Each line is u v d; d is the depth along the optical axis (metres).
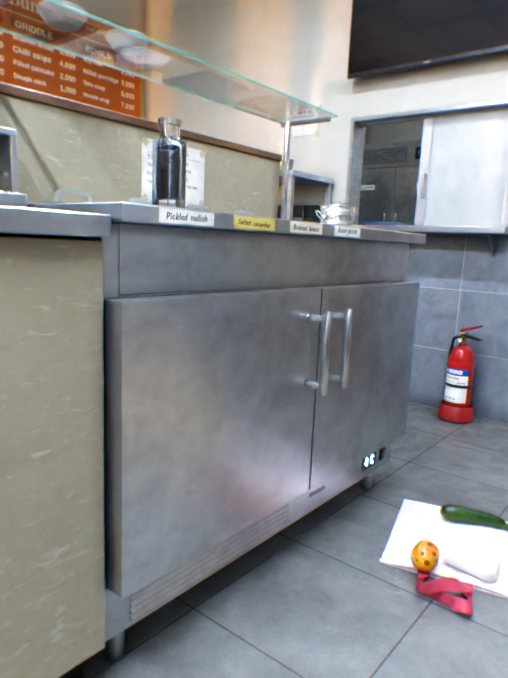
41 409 0.815
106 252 0.881
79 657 0.940
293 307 1.230
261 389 1.181
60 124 1.366
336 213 1.520
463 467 2.128
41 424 0.818
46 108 1.332
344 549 1.511
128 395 0.896
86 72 3.710
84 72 3.699
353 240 1.495
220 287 1.104
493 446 2.376
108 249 0.883
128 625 1.041
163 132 0.935
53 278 0.799
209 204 1.812
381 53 2.832
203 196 1.783
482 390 2.771
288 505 1.427
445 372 2.882
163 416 0.965
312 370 1.333
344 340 1.334
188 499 1.048
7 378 0.766
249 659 1.096
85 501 0.902
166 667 1.066
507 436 2.515
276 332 1.193
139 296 0.946
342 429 1.500
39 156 1.336
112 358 0.891
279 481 1.290
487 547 1.530
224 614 1.226
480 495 1.887
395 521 1.673
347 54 3.044
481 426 2.646
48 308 0.800
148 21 4.011
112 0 3.797
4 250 0.737
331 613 1.244
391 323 1.647
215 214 0.985
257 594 1.301
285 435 1.281
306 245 1.321
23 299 0.768
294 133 3.317
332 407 1.438
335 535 1.583
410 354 1.797
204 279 1.065
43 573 0.859
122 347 0.873
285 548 1.504
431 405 2.951
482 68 2.612
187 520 1.055
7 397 0.770
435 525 1.641
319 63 3.161
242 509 1.190
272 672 1.065
